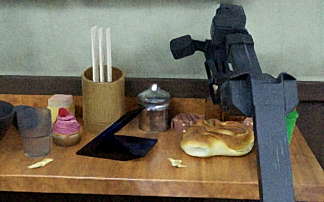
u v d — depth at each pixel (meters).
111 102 1.031
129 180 0.846
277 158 0.606
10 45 1.137
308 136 1.158
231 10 0.920
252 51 0.813
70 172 0.868
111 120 1.040
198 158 0.929
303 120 1.146
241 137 0.935
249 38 0.844
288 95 0.661
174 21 1.095
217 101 1.051
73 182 0.854
